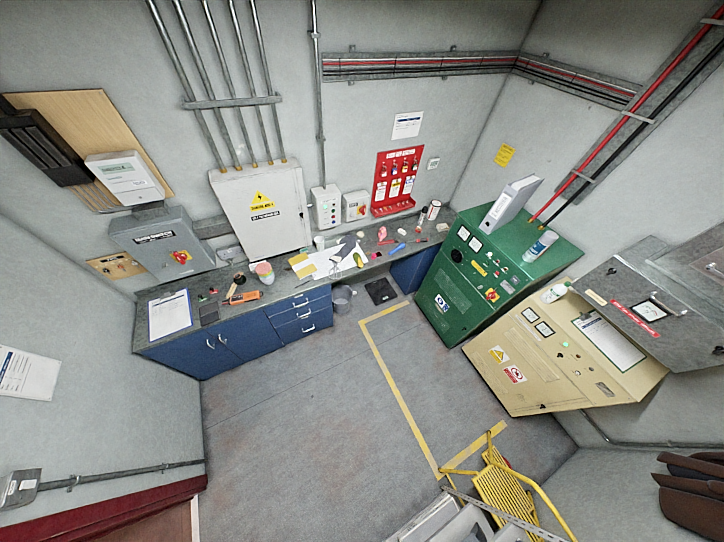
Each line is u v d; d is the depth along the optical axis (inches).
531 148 59.30
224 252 58.40
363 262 67.37
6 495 25.24
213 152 40.59
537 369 60.17
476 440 72.42
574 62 47.44
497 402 79.57
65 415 34.94
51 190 36.37
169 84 33.64
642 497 46.56
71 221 40.50
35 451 30.14
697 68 34.67
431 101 54.62
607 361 47.10
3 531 24.87
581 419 69.80
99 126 33.12
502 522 49.11
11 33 25.45
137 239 42.89
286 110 42.68
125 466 41.53
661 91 38.71
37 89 28.89
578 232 55.87
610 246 51.36
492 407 78.50
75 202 38.81
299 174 47.80
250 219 50.47
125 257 48.97
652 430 54.90
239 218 49.09
